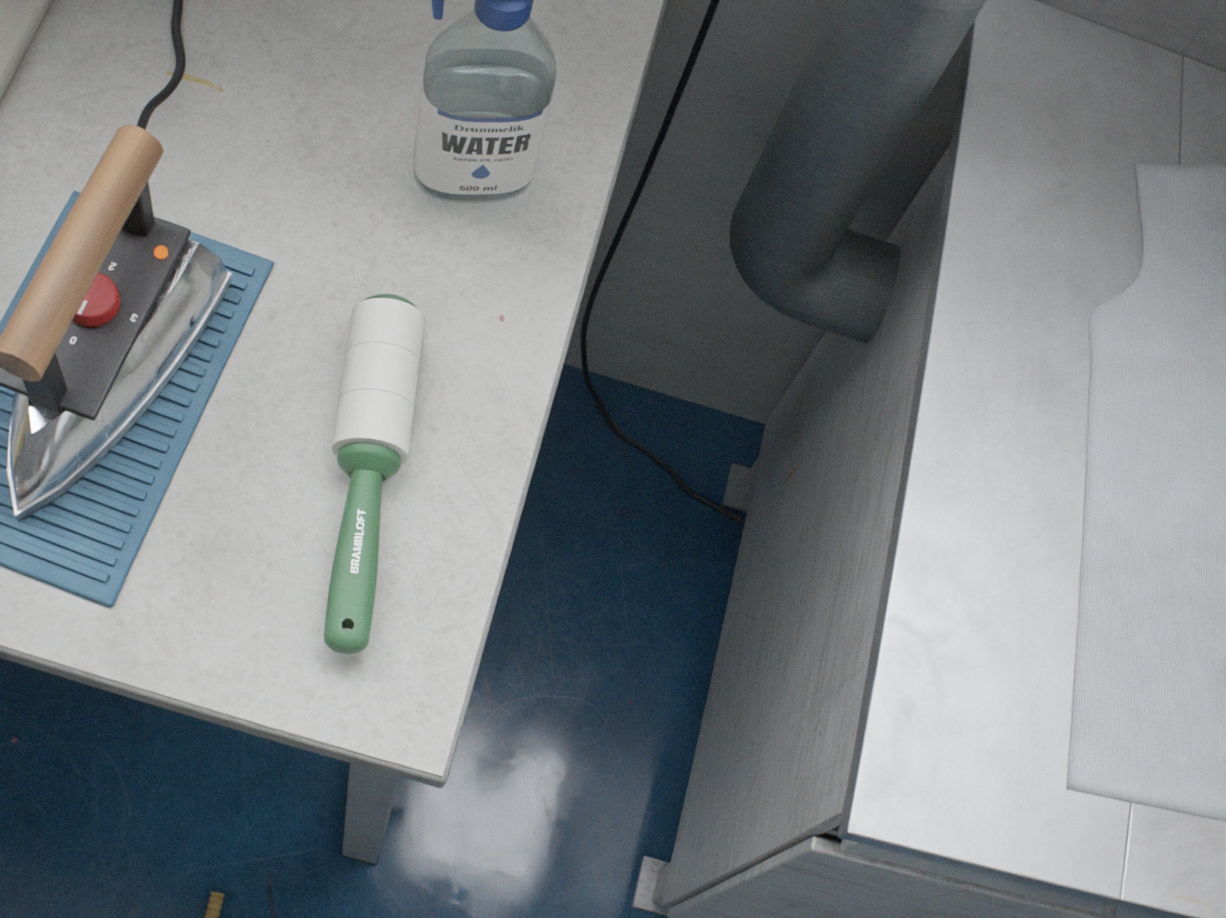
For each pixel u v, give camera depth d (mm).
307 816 1633
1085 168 1082
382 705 894
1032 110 1094
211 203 1001
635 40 1122
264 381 959
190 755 1634
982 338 1005
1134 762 906
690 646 1795
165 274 897
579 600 1791
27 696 1622
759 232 1262
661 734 1747
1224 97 1142
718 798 1431
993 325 1011
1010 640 922
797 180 1178
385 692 897
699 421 1913
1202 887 883
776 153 1185
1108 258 1054
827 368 1518
